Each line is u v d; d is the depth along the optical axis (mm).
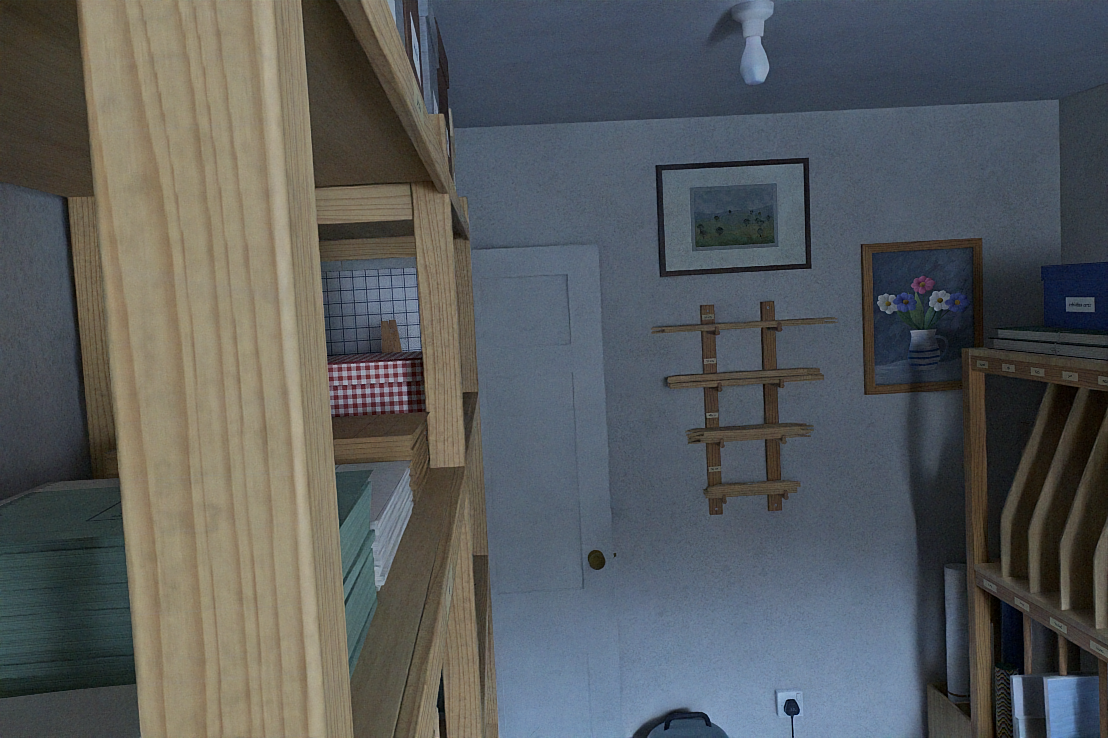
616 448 3301
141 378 232
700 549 3341
